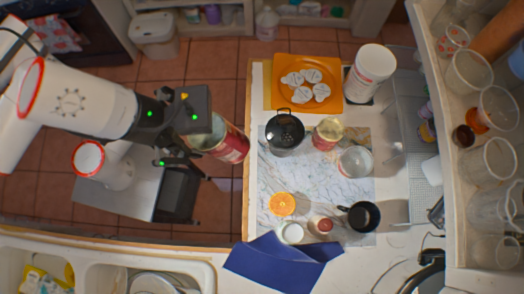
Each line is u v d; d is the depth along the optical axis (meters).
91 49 1.729
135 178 1.006
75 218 1.730
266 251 0.804
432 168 0.674
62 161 1.832
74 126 0.326
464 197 0.469
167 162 0.449
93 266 0.815
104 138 0.399
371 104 0.917
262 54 2.018
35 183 1.792
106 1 1.467
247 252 0.813
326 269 0.798
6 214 1.730
